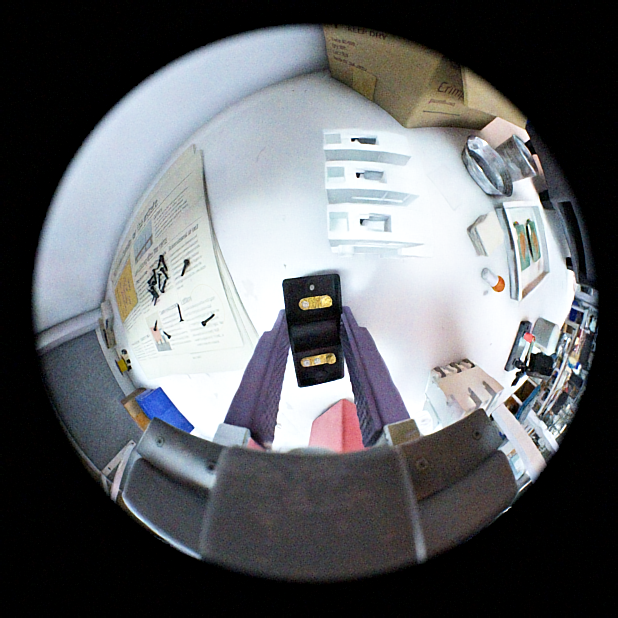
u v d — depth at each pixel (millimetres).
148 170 125
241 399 59
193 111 74
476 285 134
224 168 140
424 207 78
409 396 180
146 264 184
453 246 130
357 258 151
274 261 162
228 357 196
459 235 126
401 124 96
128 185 110
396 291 152
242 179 143
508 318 130
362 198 76
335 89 86
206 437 302
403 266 146
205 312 182
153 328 207
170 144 111
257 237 158
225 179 144
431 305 150
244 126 119
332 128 114
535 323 112
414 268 144
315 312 139
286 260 160
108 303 261
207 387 230
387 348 168
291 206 146
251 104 104
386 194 66
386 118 97
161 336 214
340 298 132
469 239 124
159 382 279
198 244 161
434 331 155
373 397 59
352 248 90
